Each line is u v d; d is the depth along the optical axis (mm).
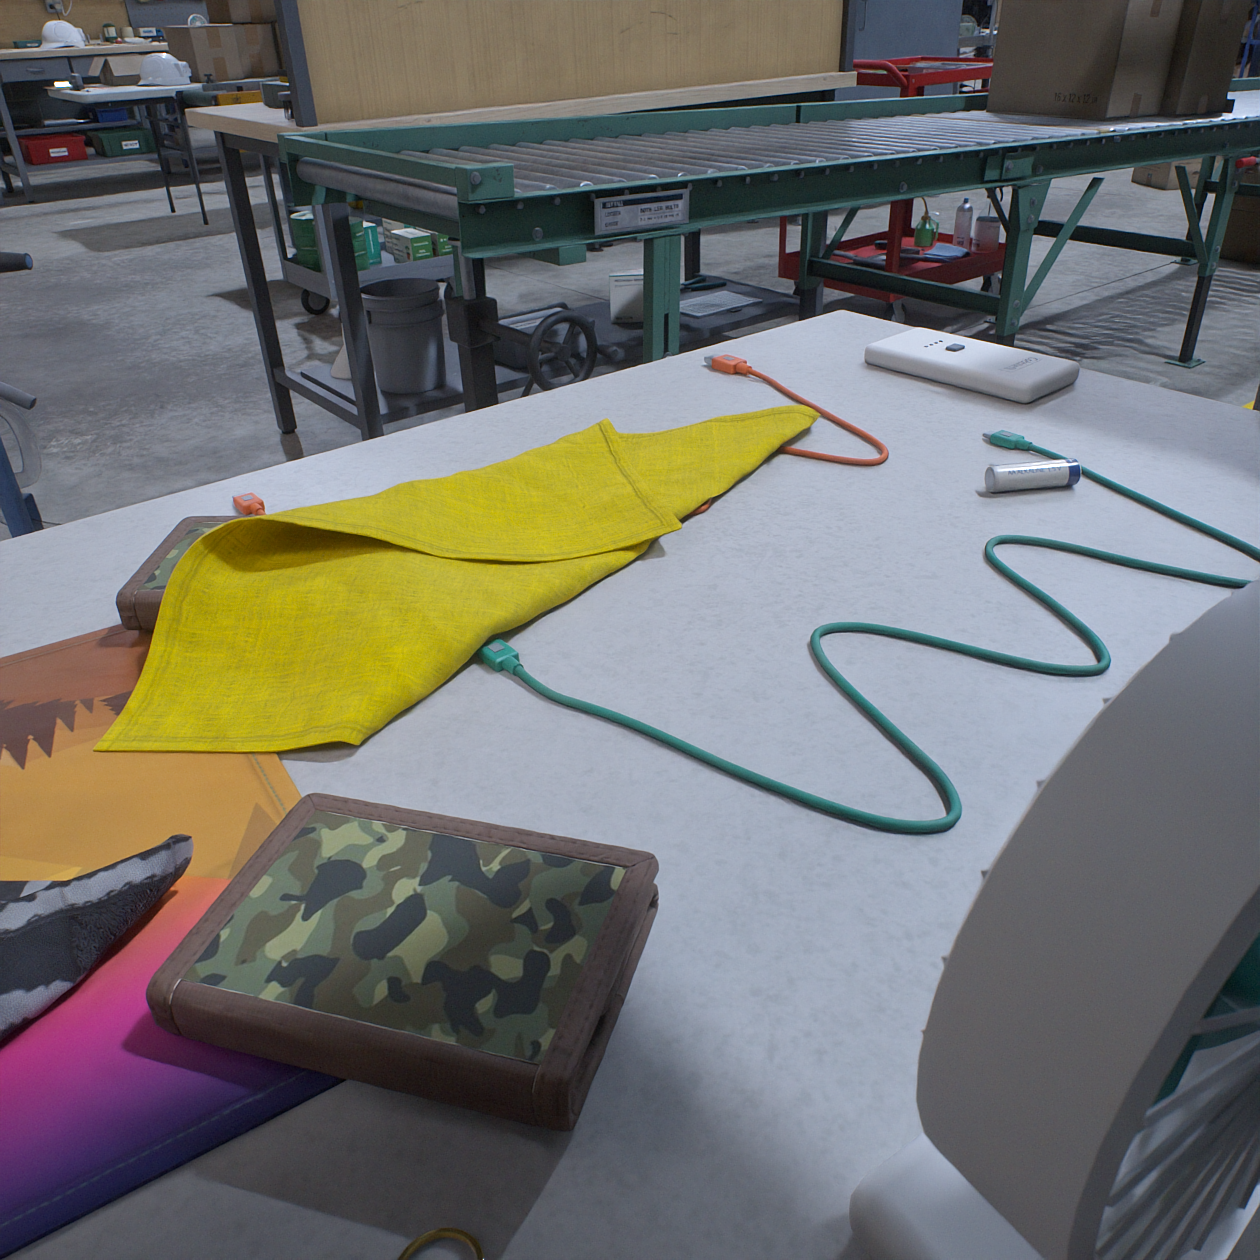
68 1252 240
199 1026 277
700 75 2930
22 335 4316
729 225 5856
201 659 437
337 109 2361
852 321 876
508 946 286
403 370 2824
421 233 4256
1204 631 148
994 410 688
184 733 404
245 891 307
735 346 825
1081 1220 142
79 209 6943
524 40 2572
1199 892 129
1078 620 454
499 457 643
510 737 401
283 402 3194
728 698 419
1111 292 4402
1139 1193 197
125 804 371
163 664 434
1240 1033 210
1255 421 658
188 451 3148
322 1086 273
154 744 399
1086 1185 138
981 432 655
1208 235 3362
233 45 6120
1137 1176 142
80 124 9821
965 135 2682
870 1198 228
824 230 3475
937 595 484
